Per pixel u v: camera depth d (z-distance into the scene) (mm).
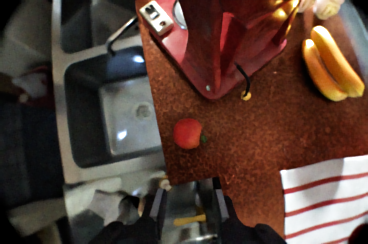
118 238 100
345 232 343
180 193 596
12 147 1479
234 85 353
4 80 1310
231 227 108
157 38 373
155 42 413
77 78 728
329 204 354
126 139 872
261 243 98
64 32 693
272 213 360
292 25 402
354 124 370
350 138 367
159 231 122
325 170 362
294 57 394
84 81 775
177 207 591
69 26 735
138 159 597
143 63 788
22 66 1145
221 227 119
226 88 353
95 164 684
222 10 161
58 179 1425
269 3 153
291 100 383
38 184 1428
